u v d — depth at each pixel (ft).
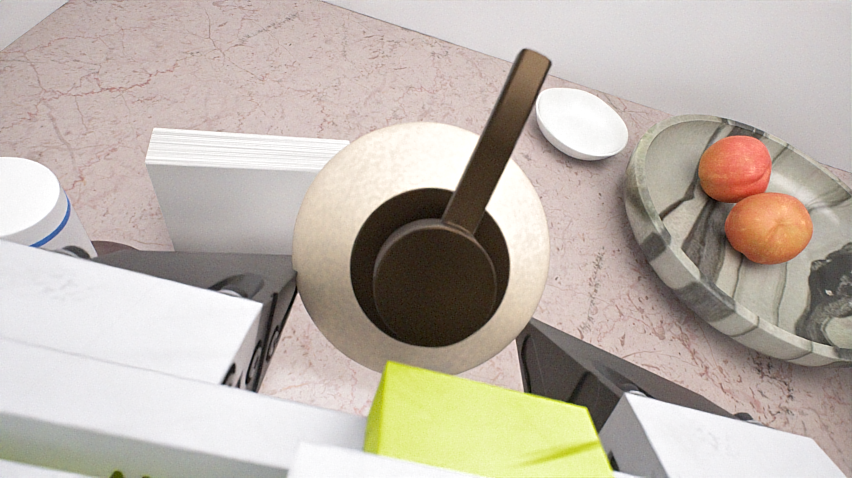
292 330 1.405
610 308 1.717
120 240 1.443
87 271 0.249
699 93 2.427
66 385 0.185
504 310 0.392
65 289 0.233
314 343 1.398
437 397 0.193
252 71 2.000
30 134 1.583
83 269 0.249
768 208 1.761
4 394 0.174
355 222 0.366
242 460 0.180
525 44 2.393
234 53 2.038
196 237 1.394
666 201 2.015
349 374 1.369
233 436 0.187
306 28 2.253
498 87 2.332
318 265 0.387
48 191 0.632
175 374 0.209
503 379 1.468
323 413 0.211
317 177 0.403
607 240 1.908
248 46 2.085
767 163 1.894
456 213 0.253
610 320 1.687
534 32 2.338
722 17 2.133
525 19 2.297
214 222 1.350
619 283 1.794
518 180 0.405
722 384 1.640
